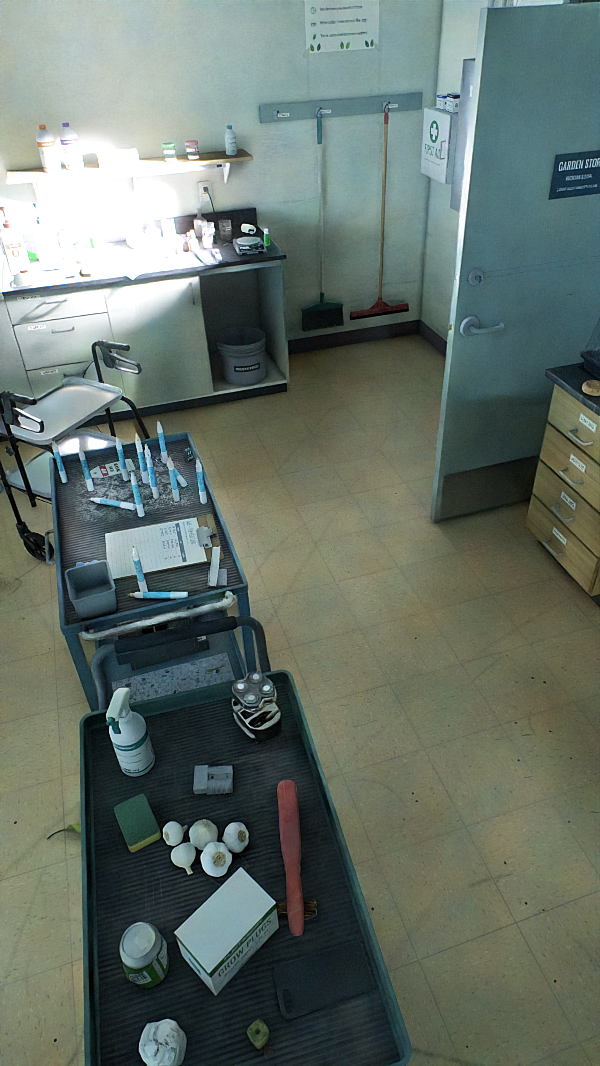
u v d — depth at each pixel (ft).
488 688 8.748
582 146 8.362
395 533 11.198
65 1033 6.008
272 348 15.275
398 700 8.643
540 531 10.224
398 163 14.777
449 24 13.229
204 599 6.225
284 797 4.560
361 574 10.461
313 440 13.486
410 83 13.935
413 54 13.646
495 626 9.565
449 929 6.572
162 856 4.484
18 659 9.337
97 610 6.060
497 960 6.356
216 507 7.219
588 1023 5.960
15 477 10.135
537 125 8.045
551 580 10.246
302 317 15.975
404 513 11.602
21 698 8.827
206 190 13.640
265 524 11.474
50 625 9.812
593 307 9.797
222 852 4.343
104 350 9.852
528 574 10.361
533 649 9.225
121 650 5.225
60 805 7.668
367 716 8.471
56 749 8.228
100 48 12.073
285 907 4.178
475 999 6.121
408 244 15.903
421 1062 5.780
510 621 9.630
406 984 6.226
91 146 12.878
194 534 6.975
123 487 7.677
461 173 13.252
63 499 7.531
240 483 12.416
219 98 13.064
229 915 3.874
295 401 14.729
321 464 12.822
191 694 5.360
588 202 8.820
